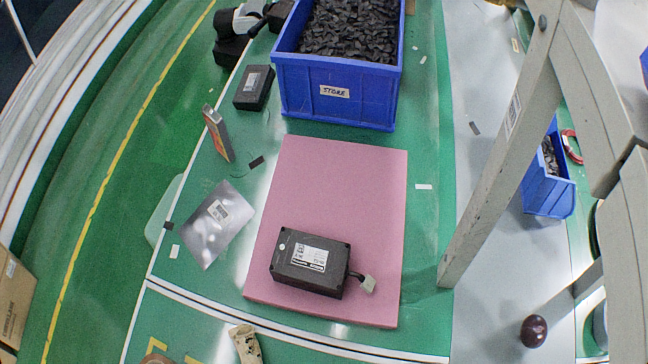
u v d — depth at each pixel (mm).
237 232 672
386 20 835
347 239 632
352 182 696
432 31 1000
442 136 771
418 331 551
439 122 795
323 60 668
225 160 773
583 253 577
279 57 686
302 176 711
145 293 609
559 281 557
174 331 568
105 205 1715
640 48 150
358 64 656
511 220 645
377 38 790
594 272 466
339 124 807
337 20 828
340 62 662
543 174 565
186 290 613
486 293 572
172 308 593
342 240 632
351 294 577
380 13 854
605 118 133
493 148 358
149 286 616
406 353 532
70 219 1675
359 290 580
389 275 590
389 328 555
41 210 1729
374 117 766
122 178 1812
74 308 1367
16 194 1492
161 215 1113
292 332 566
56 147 1897
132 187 1770
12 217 1453
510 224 640
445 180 708
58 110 1875
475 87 859
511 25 1040
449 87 859
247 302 599
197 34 2546
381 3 883
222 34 2080
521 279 575
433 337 542
